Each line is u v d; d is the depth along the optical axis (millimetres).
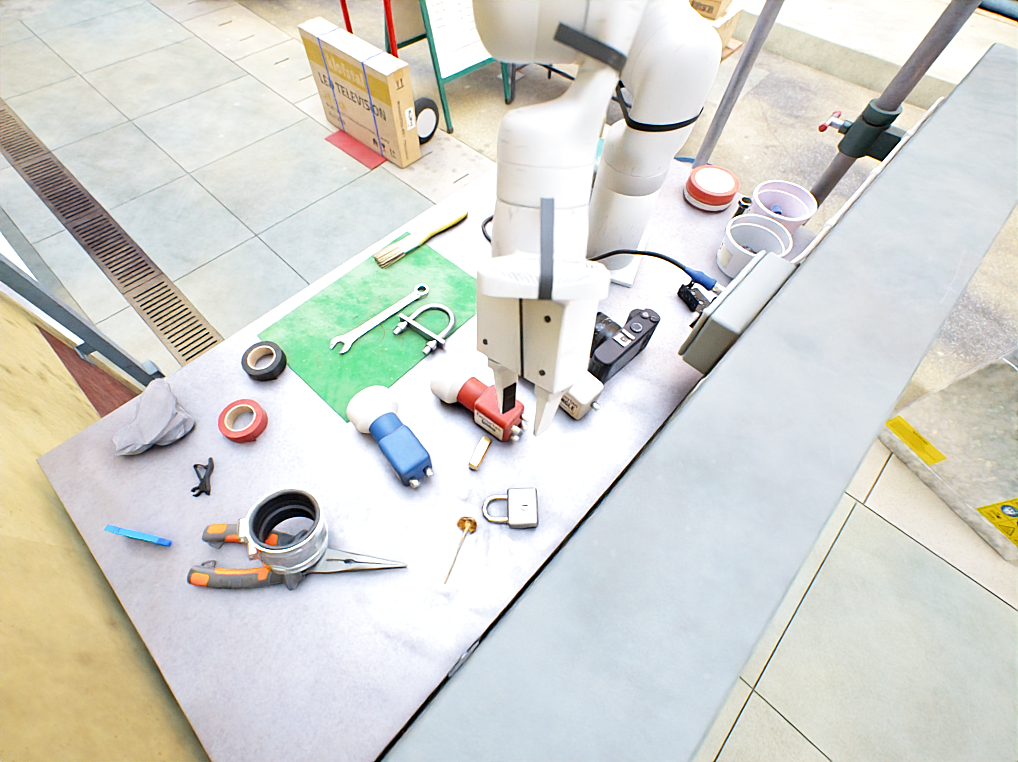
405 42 2236
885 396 360
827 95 2475
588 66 279
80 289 1700
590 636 272
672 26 460
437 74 2036
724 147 2227
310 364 642
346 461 574
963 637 1183
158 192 1979
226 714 443
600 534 302
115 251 1800
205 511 539
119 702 417
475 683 259
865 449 337
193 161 2091
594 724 251
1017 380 1097
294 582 488
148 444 566
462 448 586
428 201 1983
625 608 280
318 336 666
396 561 503
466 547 525
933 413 1285
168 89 2378
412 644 475
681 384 640
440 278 727
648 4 481
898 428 1387
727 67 2607
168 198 1962
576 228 328
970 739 1078
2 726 316
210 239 1844
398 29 2158
